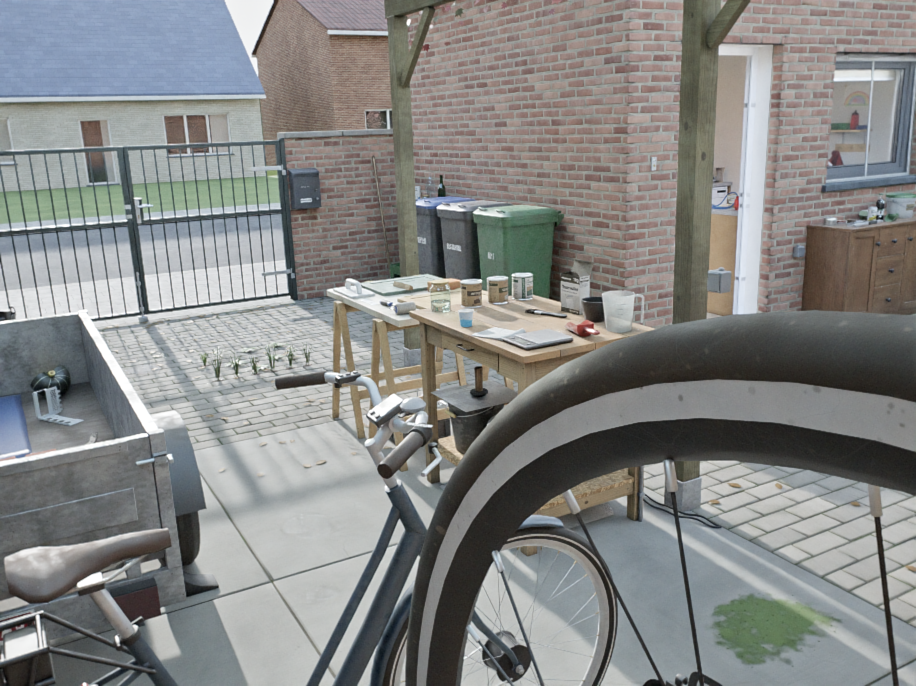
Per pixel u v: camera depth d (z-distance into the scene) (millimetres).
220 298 8006
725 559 3197
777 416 230
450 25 7262
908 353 192
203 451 4469
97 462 2237
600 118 5703
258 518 3673
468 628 456
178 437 3087
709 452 263
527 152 6536
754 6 5805
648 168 5641
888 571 3080
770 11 5895
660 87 5546
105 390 3301
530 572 3153
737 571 3110
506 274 6035
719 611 2859
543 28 6111
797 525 3444
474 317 3637
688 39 3143
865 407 206
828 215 6664
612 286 5875
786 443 231
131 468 2285
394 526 1791
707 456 267
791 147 6291
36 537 2195
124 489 2284
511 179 6789
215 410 5137
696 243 3300
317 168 8203
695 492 3598
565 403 317
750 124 6339
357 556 3326
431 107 7797
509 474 366
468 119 7235
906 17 6620
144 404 5290
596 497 3397
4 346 3798
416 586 474
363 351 6366
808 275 6619
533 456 346
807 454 226
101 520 2269
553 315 3595
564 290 3662
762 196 6397
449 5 7031
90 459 2226
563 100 6029
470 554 418
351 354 4557
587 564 2102
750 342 232
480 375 3727
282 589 3097
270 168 7959
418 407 1626
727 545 3300
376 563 1788
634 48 5373
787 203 6397
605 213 5812
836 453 217
